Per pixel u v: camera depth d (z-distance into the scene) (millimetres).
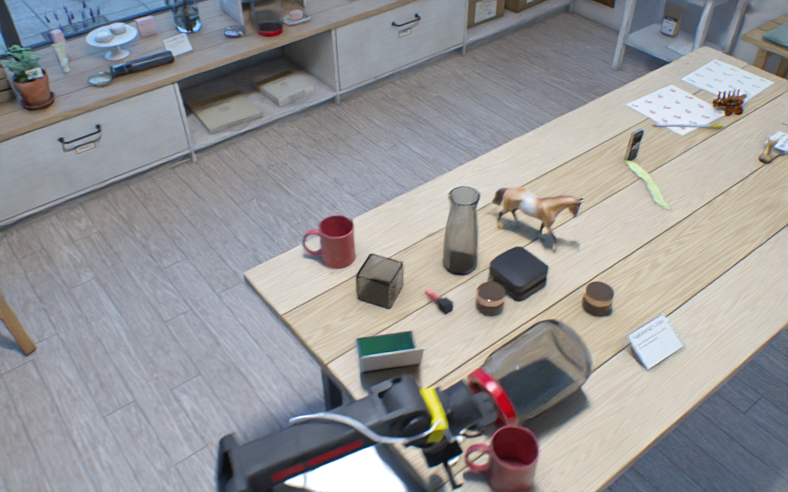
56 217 2920
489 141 3291
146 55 3026
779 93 2151
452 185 1829
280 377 2284
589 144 1959
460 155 3210
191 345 2393
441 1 3609
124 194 3029
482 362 1394
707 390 1336
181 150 3120
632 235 1670
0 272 2678
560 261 1607
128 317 2494
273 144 3301
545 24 4211
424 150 3245
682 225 1695
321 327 1469
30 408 2212
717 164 1878
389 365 1356
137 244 2785
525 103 3539
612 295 1458
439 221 1721
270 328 2443
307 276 1584
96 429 2151
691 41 3632
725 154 1912
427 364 1391
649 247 1638
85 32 3200
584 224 1703
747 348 1410
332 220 1600
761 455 2045
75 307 2535
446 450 1074
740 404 2179
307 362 2328
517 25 4140
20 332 2328
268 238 2799
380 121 3438
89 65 2968
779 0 3302
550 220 1573
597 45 3996
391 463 1319
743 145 1943
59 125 2718
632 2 3516
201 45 3089
